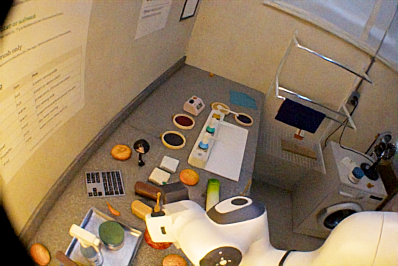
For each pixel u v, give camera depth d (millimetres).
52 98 474
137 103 1134
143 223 667
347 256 268
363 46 1525
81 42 524
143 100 1208
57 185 558
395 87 1648
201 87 1558
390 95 1691
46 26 350
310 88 1782
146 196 744
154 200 753
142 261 552
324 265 301
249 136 1293
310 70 1710
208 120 1191
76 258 442
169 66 1504
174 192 478
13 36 252
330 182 1638
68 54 485
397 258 222
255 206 406
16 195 350
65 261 291
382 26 1547
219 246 318
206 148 997
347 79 1696
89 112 717
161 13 999
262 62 1735
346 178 1546
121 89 929
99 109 788
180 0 1154
